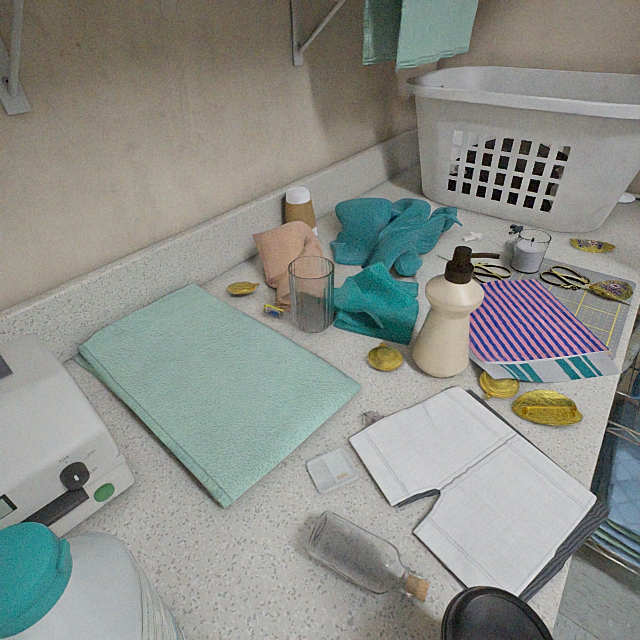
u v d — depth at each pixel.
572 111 0.707
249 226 0.763
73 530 0.394
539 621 0.244
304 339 0.607
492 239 0.847
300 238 0.700
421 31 0.655
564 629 1.072
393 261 0.721
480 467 0.432
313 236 0.708
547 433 0.473
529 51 1.018
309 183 0.859
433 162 0.940
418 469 0.431
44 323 0.532
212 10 0.582
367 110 0.968
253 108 0.700
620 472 1.085
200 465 0.422
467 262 0.458
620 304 0.662
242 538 0.385
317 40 0.761
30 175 0.480
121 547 0.232
